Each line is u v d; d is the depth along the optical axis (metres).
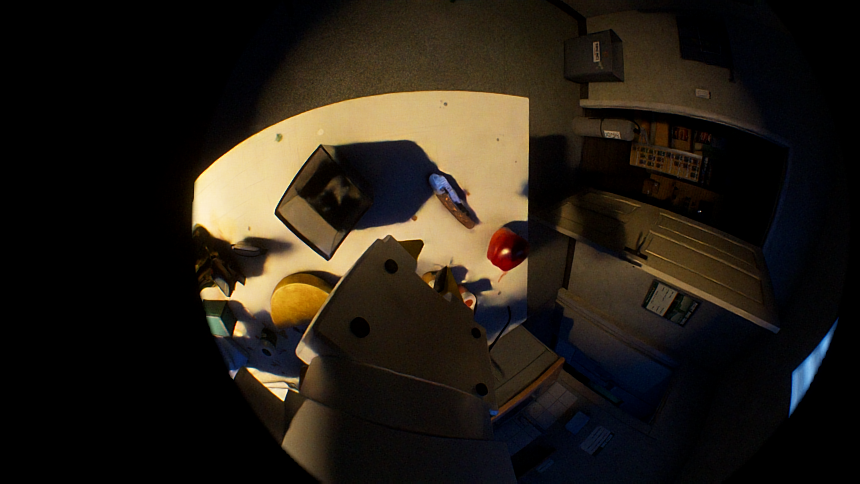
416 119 0.204
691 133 2.263
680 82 0.963
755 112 0.550
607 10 0.996
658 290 1.668
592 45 1.142
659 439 0.698
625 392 2.316
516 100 0.293
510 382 1.144
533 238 1.940
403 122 0.194
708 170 3.032
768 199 1.305
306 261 0.144
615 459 0.664
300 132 0.103
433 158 0.240
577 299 2.615
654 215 1.372
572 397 1.368
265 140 0.066
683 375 1.245
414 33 0.627
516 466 0.728
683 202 3.980
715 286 0.650
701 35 0.558
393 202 0.220
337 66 0.445
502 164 0.323
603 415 1.136
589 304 2.504
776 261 0.623
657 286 1.671
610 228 1.255
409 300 0.065
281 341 0.098
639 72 1.185
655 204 4.632
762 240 0.765
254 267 0.074
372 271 0.055
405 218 0.239
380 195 0.205
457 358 0.065
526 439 0.988
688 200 3.810
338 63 0.440
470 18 0.767
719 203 3.182
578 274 2.529
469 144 0.269
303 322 0.124
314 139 0.121
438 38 0.730
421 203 0.249
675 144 2.562
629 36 1.061
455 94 0.224
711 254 0.863
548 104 1.482
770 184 1.253
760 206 1.575
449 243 0.302
